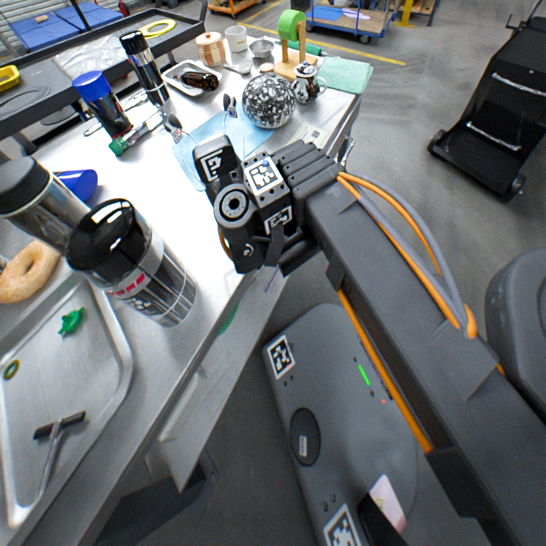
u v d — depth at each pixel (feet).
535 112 3.239
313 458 1.738
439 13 9.044
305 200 0.706
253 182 0.745
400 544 1.020
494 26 7.784
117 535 1.067
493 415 0.387
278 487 1.934
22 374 1.015
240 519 1.847
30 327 1.123
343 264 0.575
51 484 0.759
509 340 0.463
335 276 0.617
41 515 0.721
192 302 1.126
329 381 2.039
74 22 7.651
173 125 1.476
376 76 6.255
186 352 1.024
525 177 3.308
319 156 0.812
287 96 1.864
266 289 2.383
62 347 1.069
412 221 0.594
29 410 0.935
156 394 0.940
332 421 1.880
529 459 0.355
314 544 1.748
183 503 1.670
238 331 2.171
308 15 8.675
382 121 4.979
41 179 1.082
